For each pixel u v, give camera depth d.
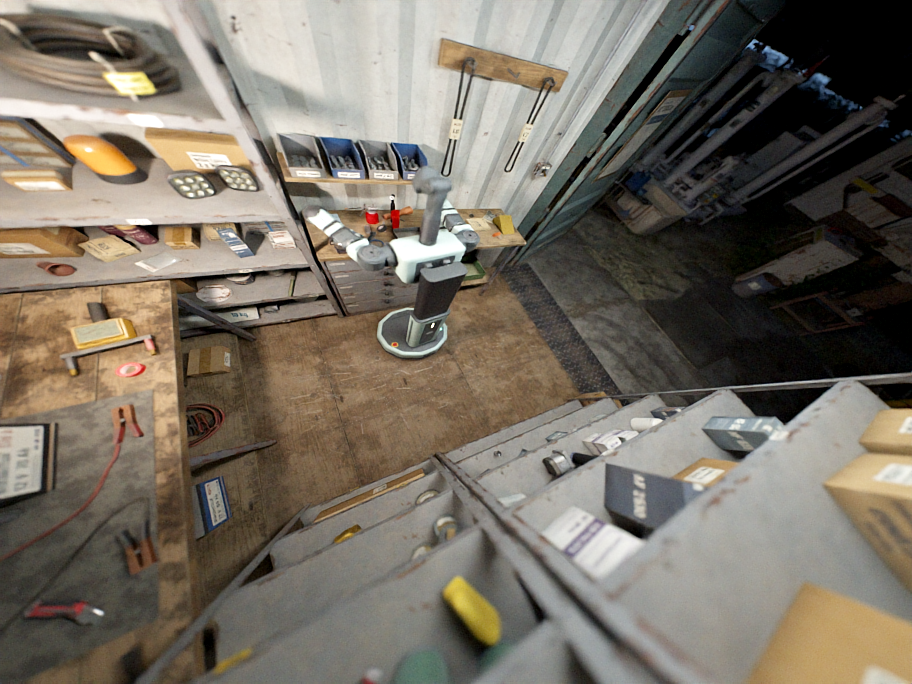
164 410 0.889
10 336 0.880
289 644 0.498
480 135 1.325
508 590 0.622
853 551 0.526
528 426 1.919
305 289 1.625
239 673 0.467
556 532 0.676
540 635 0.357
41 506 0.716
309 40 0.818
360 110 1.067
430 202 0.791
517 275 2.882
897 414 0.747
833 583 0.481
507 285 2.763
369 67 0.934
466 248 1.138
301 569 0.787
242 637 0.697
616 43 1.076
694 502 0.519
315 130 1.063
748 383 2.993
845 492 0.562
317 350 1.914
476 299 2.555
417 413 1.876
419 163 1.284
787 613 0.431
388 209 1.593
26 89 0.562
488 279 2.314
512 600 0.615
